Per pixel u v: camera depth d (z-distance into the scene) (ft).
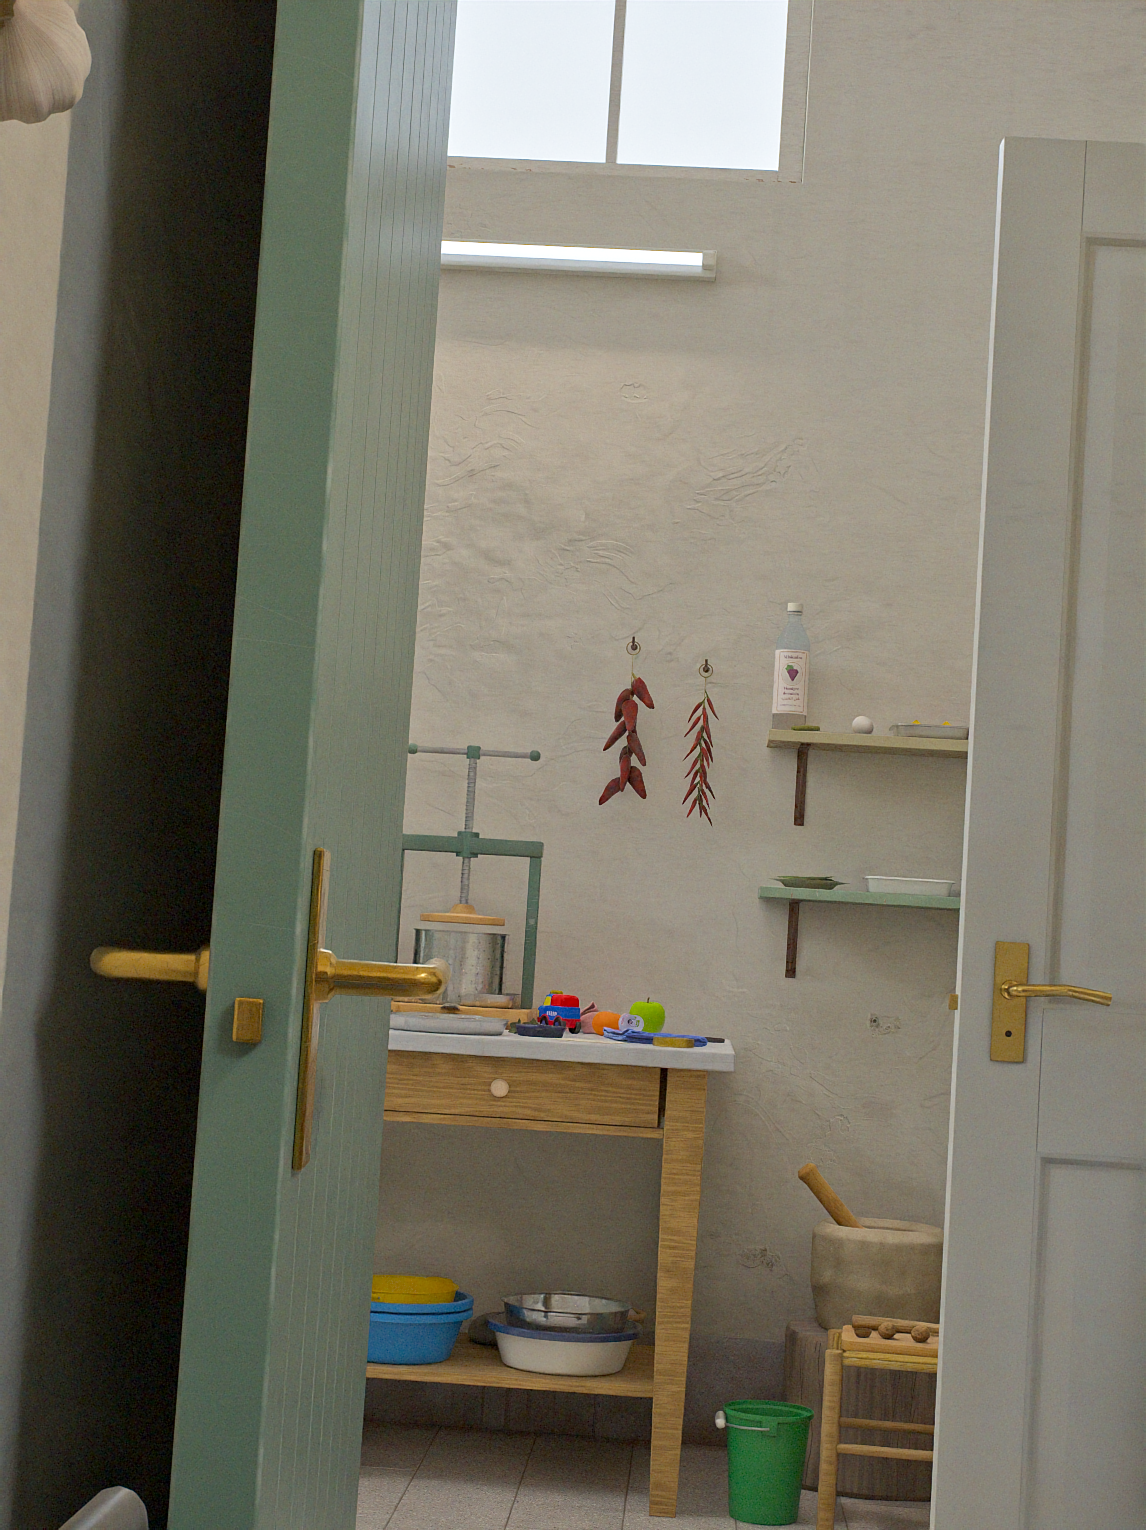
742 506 18.144
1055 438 10.582
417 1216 17.887
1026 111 18.249
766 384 18.201
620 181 18.369
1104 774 10.489
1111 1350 10.318
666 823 18.002
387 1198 17.908
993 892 10.449
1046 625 10.525
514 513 18.228
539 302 18.334
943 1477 10.281
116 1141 4.680
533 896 17.350
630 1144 17.846
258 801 3.713
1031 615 10.530
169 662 4.891
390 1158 17.928
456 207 18.419
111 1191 4.664
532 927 17.335
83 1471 4.578
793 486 18.135
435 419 18.310
